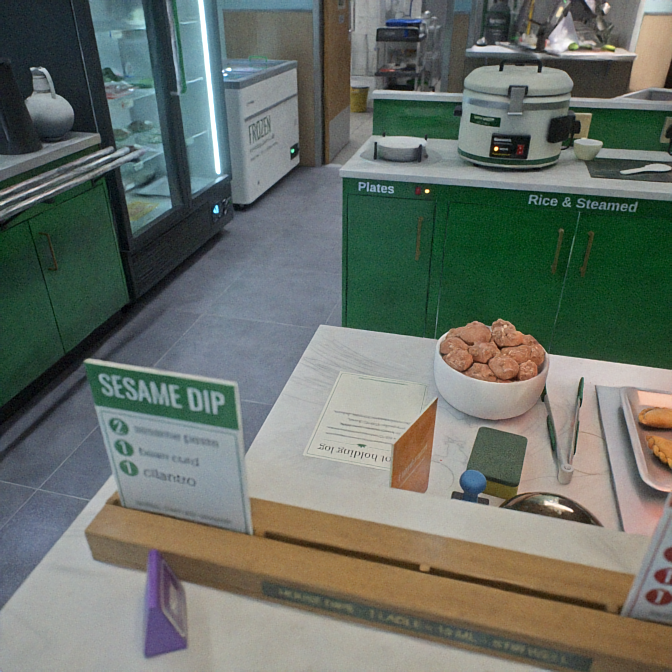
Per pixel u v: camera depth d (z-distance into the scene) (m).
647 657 0.327
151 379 0.353
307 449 0.811
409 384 0.942
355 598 0.362
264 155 4.229
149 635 0.347
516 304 2.127
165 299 2.988
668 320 2.015
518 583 0.367
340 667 0.352
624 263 1.957
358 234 2.149
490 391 0.807
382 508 0.459
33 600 0.391
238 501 0.389
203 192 3.284
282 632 0.371
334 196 4.427
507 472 0.727
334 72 4.991
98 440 2.066
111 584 0.401
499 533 0.438
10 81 1.981
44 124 2.166
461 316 2.208
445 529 0.441
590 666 0.338
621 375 0.964
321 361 1.002
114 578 0.405
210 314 2.852
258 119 4.036
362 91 7.169
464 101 2.018
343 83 5.372
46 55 2.298
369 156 2.171
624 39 5.097
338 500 0.466
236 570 0.380
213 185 3.393
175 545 0.392
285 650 0.361
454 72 4.481
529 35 4.562
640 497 0.720
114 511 0.418
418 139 2.208
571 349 2.160
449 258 2.105
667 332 2.037
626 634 0.338
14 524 1.746
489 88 1.895
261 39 4.719
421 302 2.221
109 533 0.401
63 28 2.226
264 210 4.157
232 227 3.868
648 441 0.779
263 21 4.647
